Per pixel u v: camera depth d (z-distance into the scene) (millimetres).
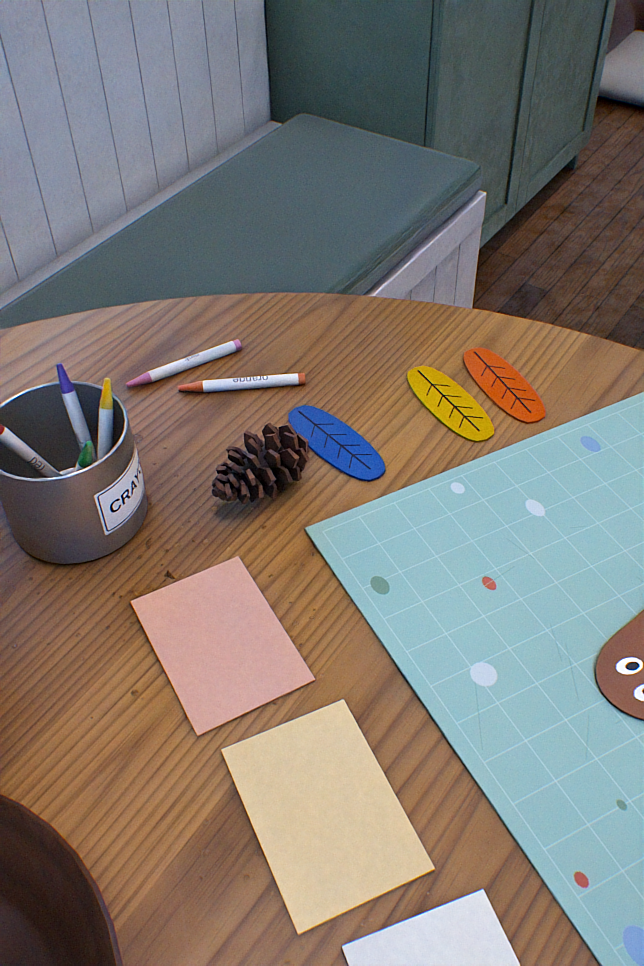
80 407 575
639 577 552
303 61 1712
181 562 571
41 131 1325
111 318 745
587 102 2257
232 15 1554
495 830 451
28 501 530
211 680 510
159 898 433
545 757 475
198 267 1322
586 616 534
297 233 1378
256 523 591
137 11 1382
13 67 1245
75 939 378
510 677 507
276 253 1342
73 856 380
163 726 494
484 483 608
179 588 554
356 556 568
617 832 447
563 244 2180
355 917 425
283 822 454
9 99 1260
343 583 554
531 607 539
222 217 1414
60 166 1380
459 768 474
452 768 474
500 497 599
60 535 549
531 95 1939
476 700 498
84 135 1394
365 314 741
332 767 474
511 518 587
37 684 513
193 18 1483
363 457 627
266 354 709
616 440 633
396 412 660
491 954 411
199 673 514
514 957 410
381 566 562
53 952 392
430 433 645
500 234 2216
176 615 541
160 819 459
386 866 438
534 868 438
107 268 1325
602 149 2493
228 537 584
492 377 681
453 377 685
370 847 445
